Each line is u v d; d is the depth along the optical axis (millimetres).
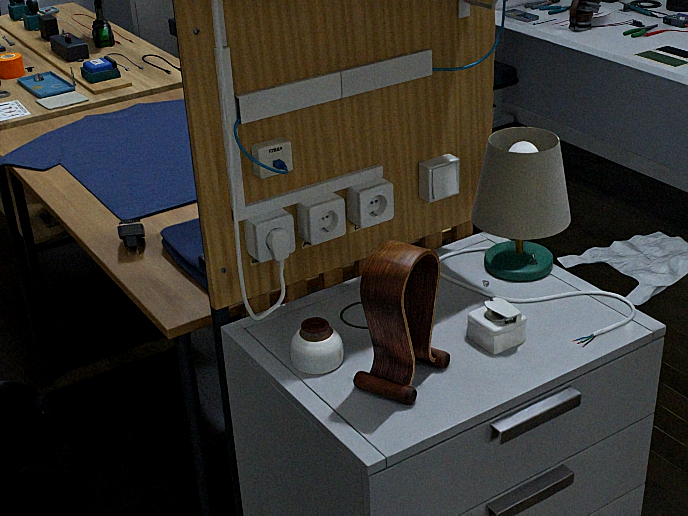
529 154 1662
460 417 1445
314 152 1666
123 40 3401
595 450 1658
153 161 2434
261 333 1666
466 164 1868
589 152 4306
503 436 1460
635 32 3287
